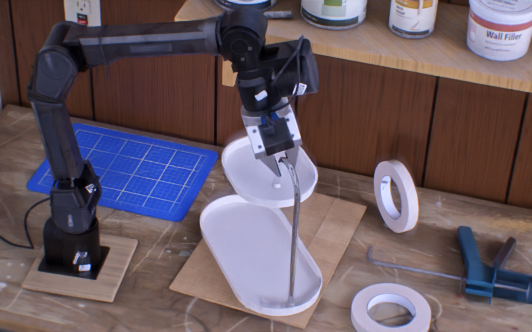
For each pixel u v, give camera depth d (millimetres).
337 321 1958
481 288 1994
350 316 1969
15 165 2253
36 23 2298
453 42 1930
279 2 2011
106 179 2226
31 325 1928
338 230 2133
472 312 1988
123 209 2159
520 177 2196
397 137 2219
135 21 2231
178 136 2361
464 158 2205
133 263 2050
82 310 1956
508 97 2106
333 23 1939
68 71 1753
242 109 1792
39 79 1768
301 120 2257
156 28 1737
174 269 2042
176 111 2327
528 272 2072
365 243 2115
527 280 2011
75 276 1999
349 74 2169
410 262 2080
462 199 2225
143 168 2257
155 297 1986
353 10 1934
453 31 1957
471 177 2225
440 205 2208
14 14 2300
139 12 2217
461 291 2027
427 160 2230
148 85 2309
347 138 2252
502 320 1976
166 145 2317
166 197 2191
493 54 1884
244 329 1936
